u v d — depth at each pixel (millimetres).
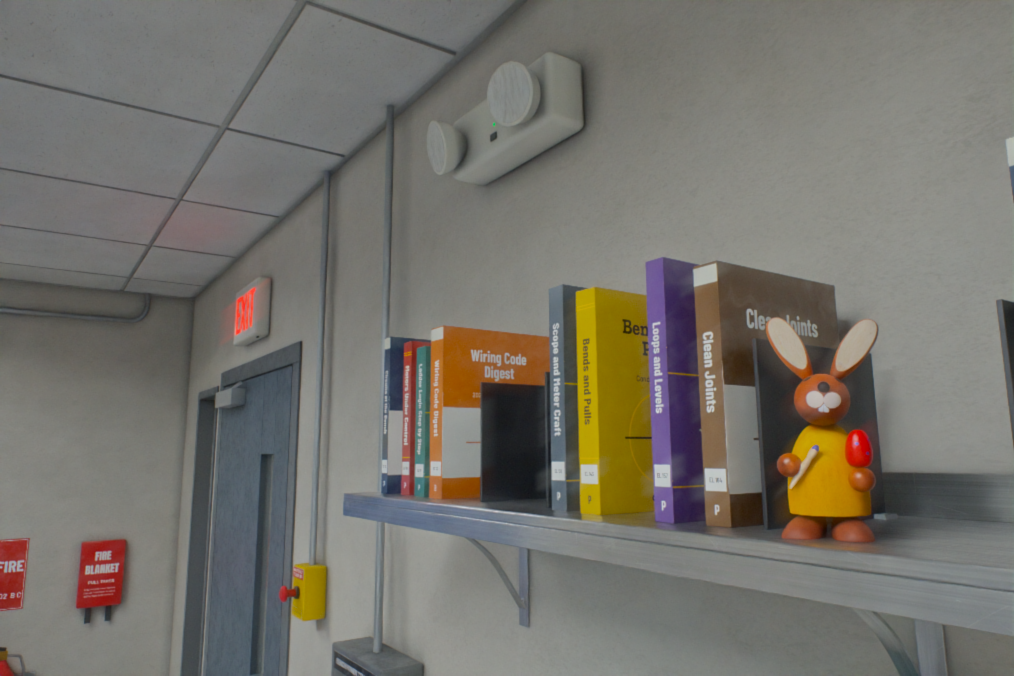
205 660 2814
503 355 1034
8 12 1305
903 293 686
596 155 1090
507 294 1262
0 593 3108
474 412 993
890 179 707
